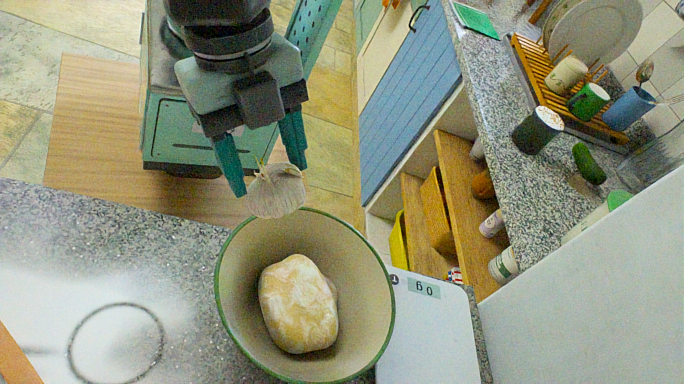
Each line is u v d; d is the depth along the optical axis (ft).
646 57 4.855
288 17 9.246
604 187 3.978
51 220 1.847
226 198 2.732
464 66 4.400
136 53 6.830
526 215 3.237
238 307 1.847
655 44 4.807
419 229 5.097
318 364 1.827
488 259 4.075
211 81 1.122
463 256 3.965
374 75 7.427
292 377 1.584
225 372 1.763
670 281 1.646
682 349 1.568
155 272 1.889
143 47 2.437
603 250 1.922
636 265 1.772
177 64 1.188
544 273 2.189
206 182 2.744
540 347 2.096
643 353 1.669
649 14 4.987
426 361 2.094
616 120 4.418
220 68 1.115
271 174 1.435
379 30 7.842
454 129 5.086
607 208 2.867
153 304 1.806
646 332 1.677
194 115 1.231
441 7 5.547
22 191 1.873
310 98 7.914
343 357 1.844
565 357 1.959
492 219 4.118
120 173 2.544
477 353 2.316
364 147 6.850
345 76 8.794
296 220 2.051
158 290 1.849
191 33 1.127
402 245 5.558
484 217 4.425
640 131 4.622
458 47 4.625
